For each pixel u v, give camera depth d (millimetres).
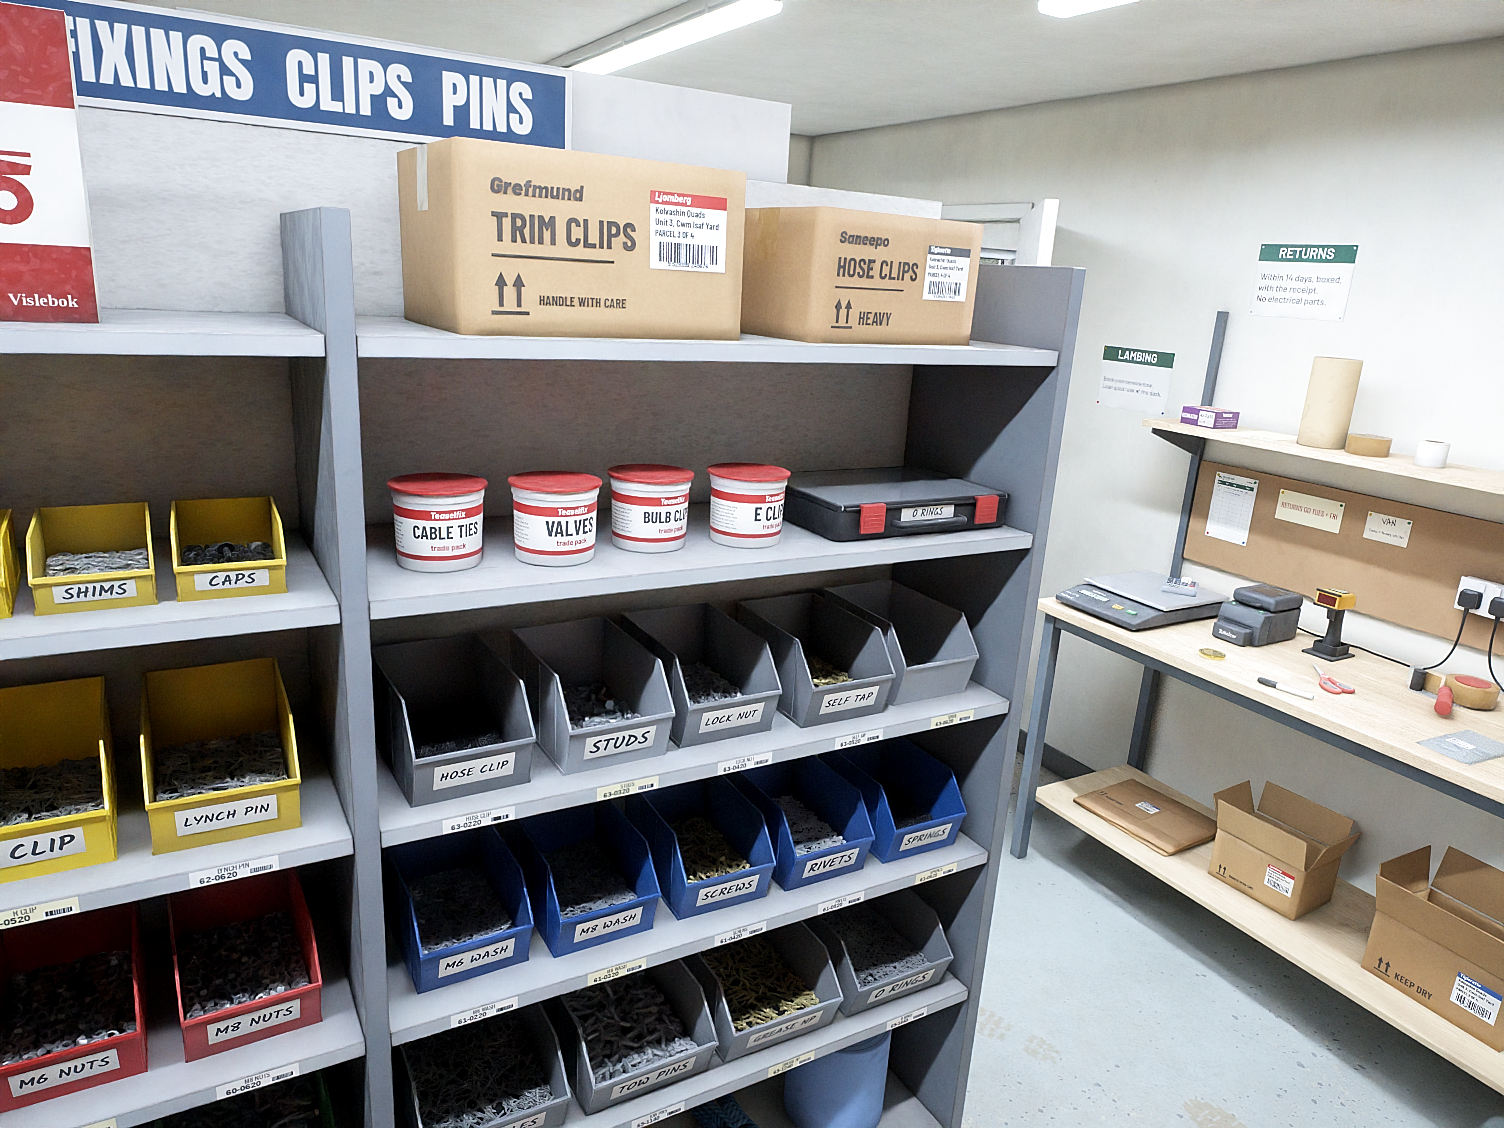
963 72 3306
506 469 1469
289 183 1235
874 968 1802
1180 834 3108
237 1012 1172
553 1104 1412
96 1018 1191
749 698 1422
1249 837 2807
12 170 898
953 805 1728
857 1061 1805
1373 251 2783
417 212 1179
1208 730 3375
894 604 1813
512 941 1345
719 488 1378
